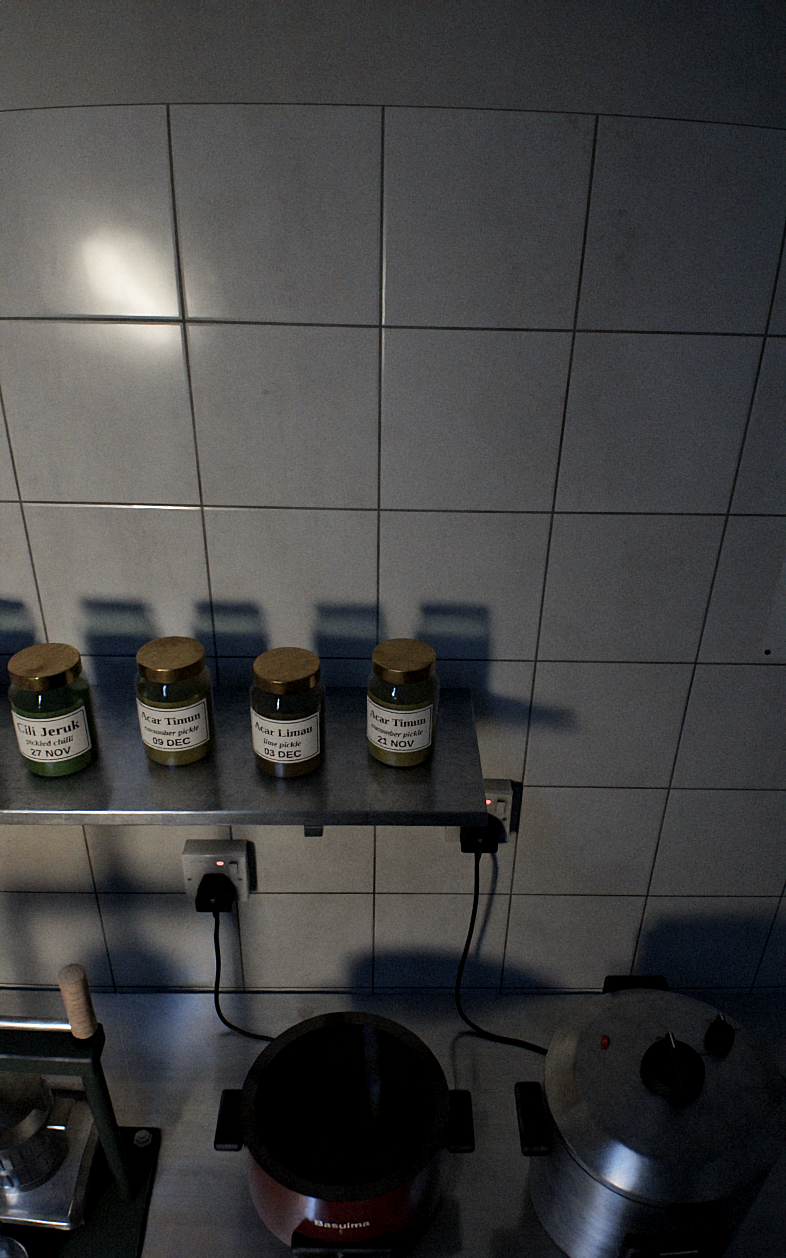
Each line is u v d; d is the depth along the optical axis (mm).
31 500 1034
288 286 927
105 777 996
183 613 1109
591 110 854
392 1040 1182
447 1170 1193
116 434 999
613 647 1144
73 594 1093
